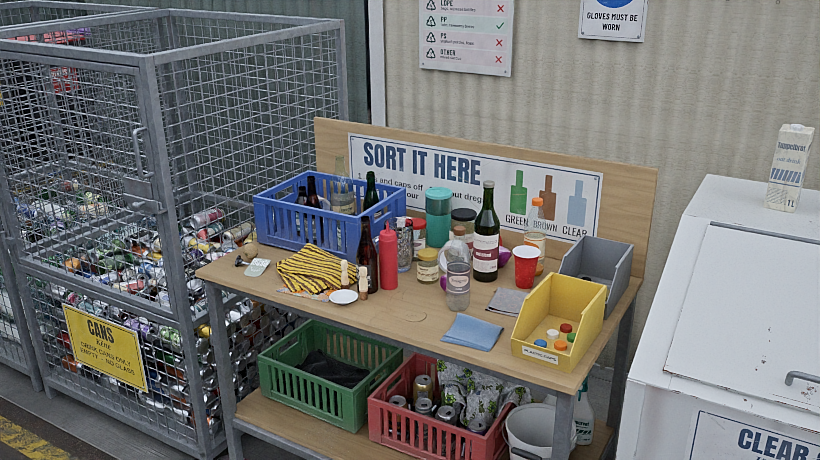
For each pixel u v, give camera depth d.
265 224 2.273
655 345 1.539
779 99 2.346
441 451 2.102
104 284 2.478
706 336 1.516
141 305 2.365
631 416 1.533
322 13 3.136
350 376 2.524
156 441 2.711
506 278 2.087
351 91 3.200
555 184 2.117
